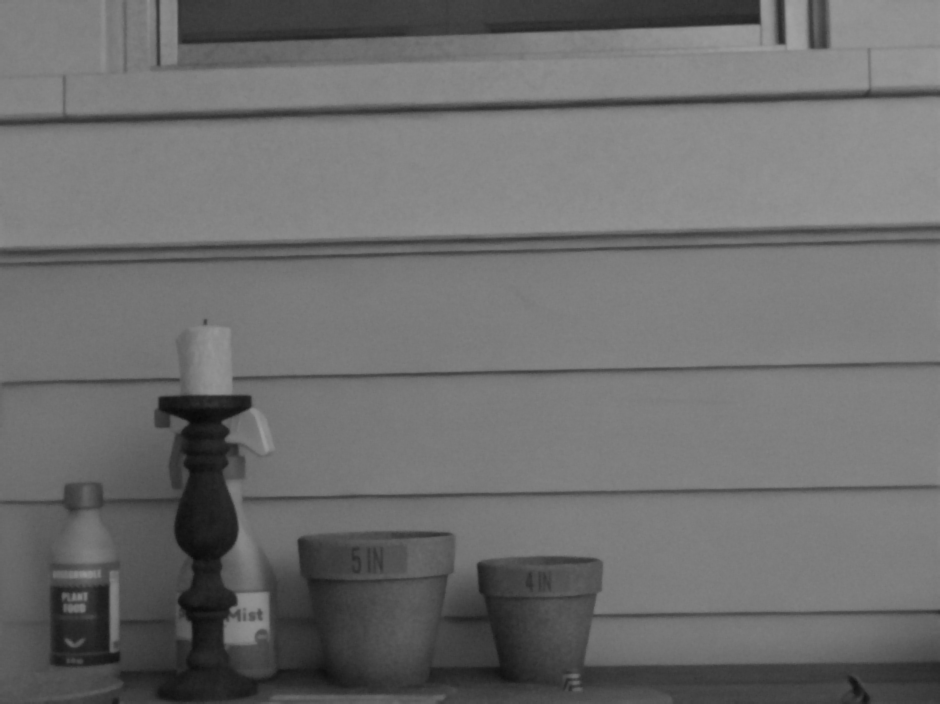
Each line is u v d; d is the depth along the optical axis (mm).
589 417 1448
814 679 1305
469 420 1455
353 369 1459
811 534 1432
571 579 1304
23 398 1482
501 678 1343
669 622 1437
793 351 1437
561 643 1311
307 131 1459
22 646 1471
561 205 1442
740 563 1433
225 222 1460
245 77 1445
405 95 1435
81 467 1472
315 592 1319
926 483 1424
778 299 1443
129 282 1481
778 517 1435
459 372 1460
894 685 1267
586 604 1321
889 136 1428
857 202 1427
